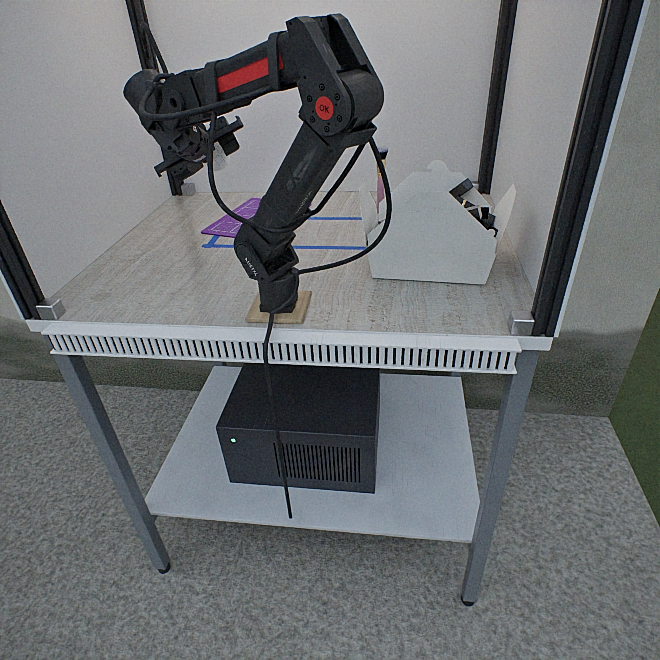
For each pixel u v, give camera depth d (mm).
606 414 1648
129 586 1242
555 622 1123
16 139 769
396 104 1133
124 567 1285
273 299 745
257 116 1188
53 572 1283
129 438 1678
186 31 1101
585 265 1355
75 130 908
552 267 627
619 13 468
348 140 545
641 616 1125
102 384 1928
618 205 1249
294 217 661
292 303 763
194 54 1126
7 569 1296
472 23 1024
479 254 781
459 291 808
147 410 1792
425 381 1510
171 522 1392
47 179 840
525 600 1167
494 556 1263
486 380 1639
